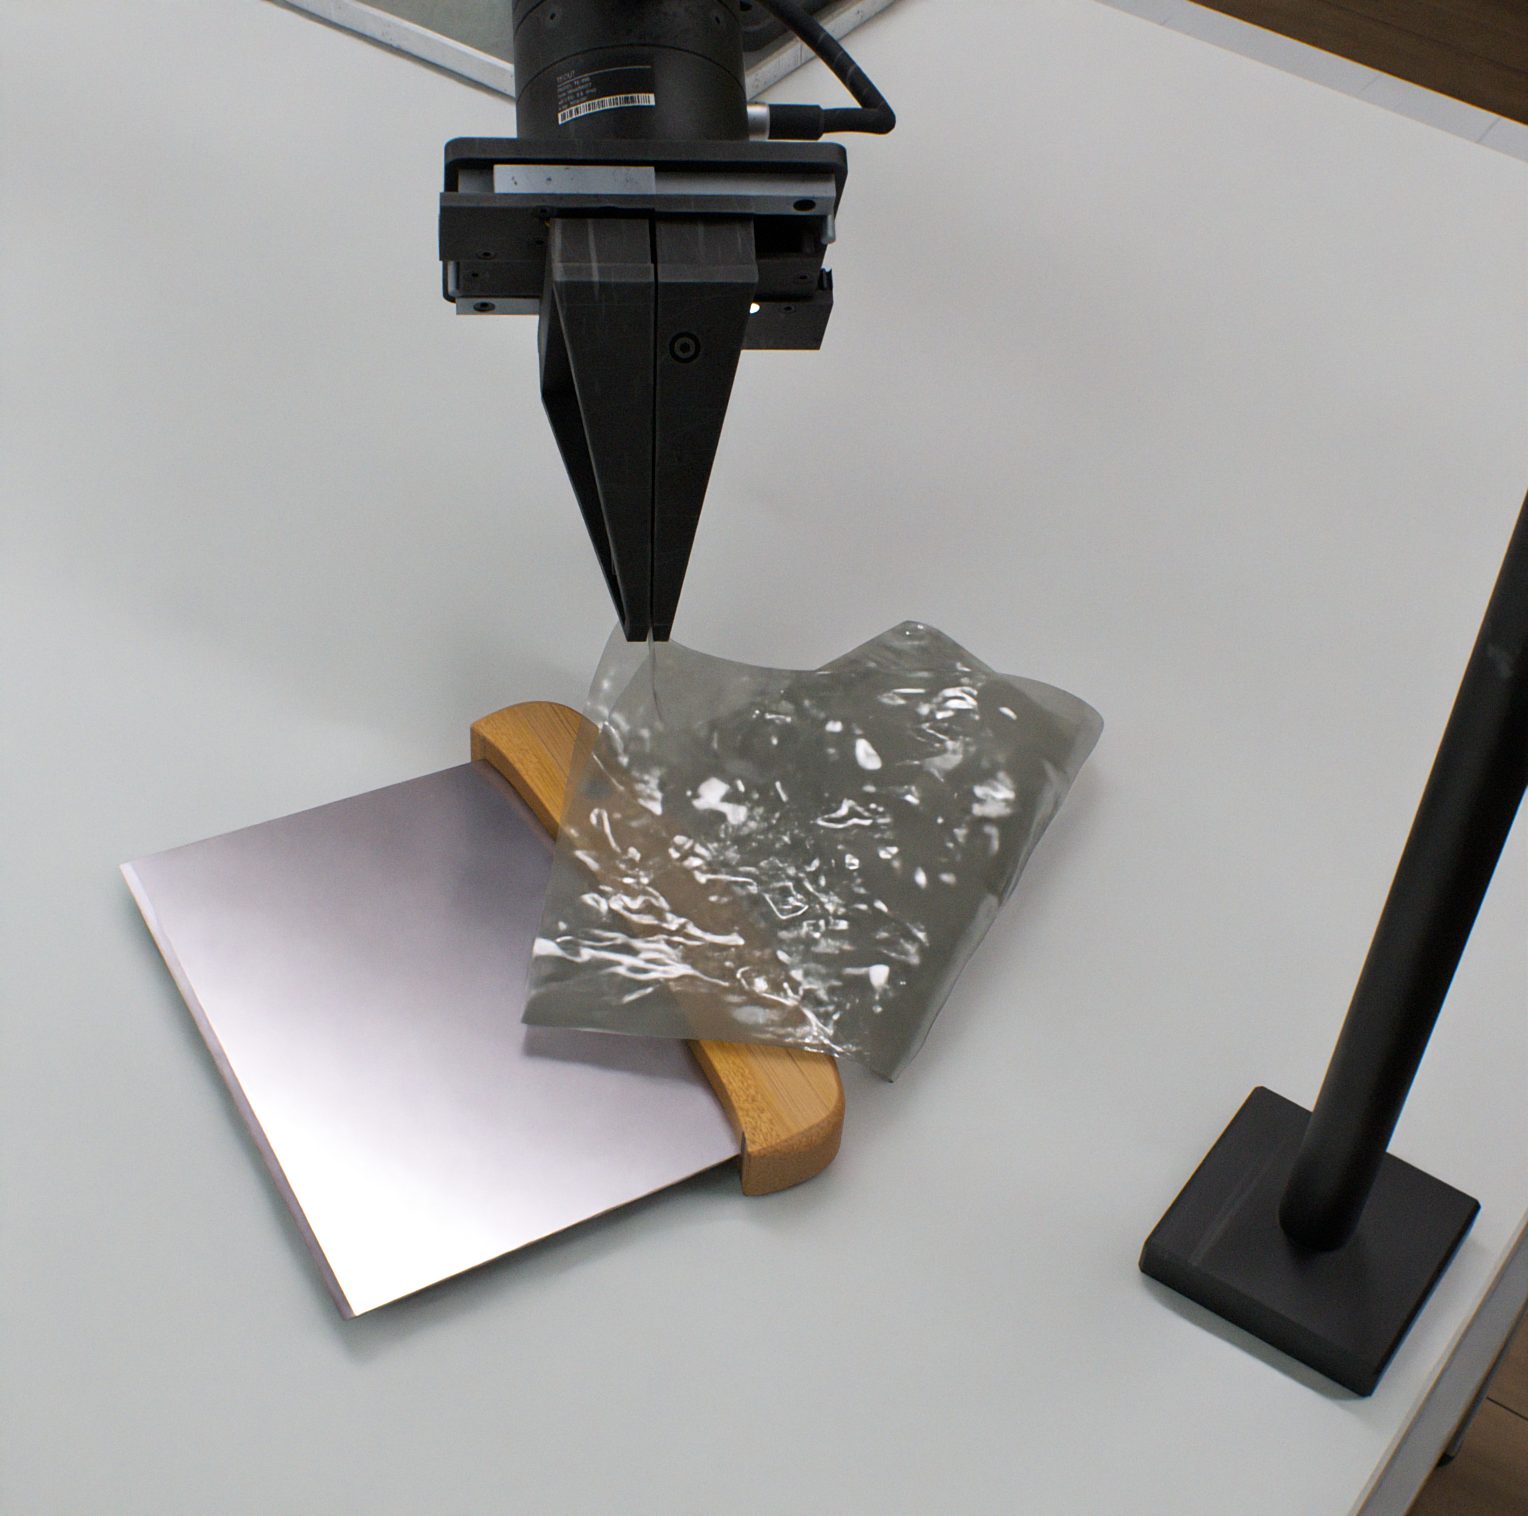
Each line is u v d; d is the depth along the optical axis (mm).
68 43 965
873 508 796
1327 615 774
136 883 655
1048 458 820
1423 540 803
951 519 795
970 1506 555
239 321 845
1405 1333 581
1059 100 981
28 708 710
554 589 760
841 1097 611
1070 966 667
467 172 645
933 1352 582
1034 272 895
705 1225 602
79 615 739
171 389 817
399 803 680
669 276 638
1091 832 702
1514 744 478
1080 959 669
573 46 667
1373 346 877
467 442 807
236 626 740
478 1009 632
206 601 746
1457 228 934
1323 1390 581
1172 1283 595
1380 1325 580
